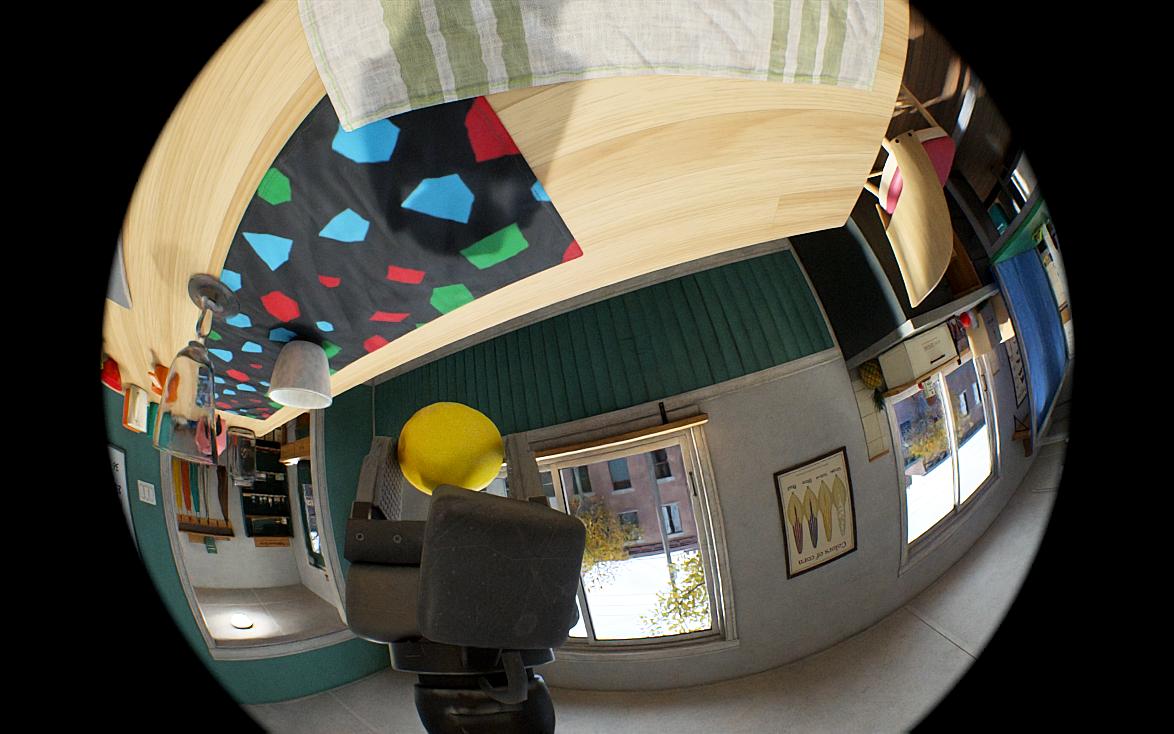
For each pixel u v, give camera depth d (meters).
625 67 0.099
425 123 0.106
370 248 0.174
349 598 0.066
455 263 0.220
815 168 0.162
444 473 0.142
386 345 0.313
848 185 0.174
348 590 0.069
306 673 0.535
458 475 0.146
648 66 0.098
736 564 1.231
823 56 0.067
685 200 0.201
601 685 1.189
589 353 1.759
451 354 2.089
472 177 0.150
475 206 0.172
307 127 0.072
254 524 1.967
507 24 0.067
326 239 0.148
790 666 0.855
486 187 0.160
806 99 0.104
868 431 1.151
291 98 0.050
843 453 1.185
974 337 0.695
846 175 0.163
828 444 1.232
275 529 2.320
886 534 0.943
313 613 1.622
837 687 0.469
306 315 0.210
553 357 1.823
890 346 0.893
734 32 0.071
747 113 0.125
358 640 1.144
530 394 1.810
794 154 0.152
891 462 1.052
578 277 0.278
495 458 0.168
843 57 0.061
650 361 1.638
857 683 0.397
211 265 0.094
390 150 0.113
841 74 0.074
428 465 0.138
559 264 0.253
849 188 0.178
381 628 0.062
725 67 0.095
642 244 0.247
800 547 1.138
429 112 0.101
